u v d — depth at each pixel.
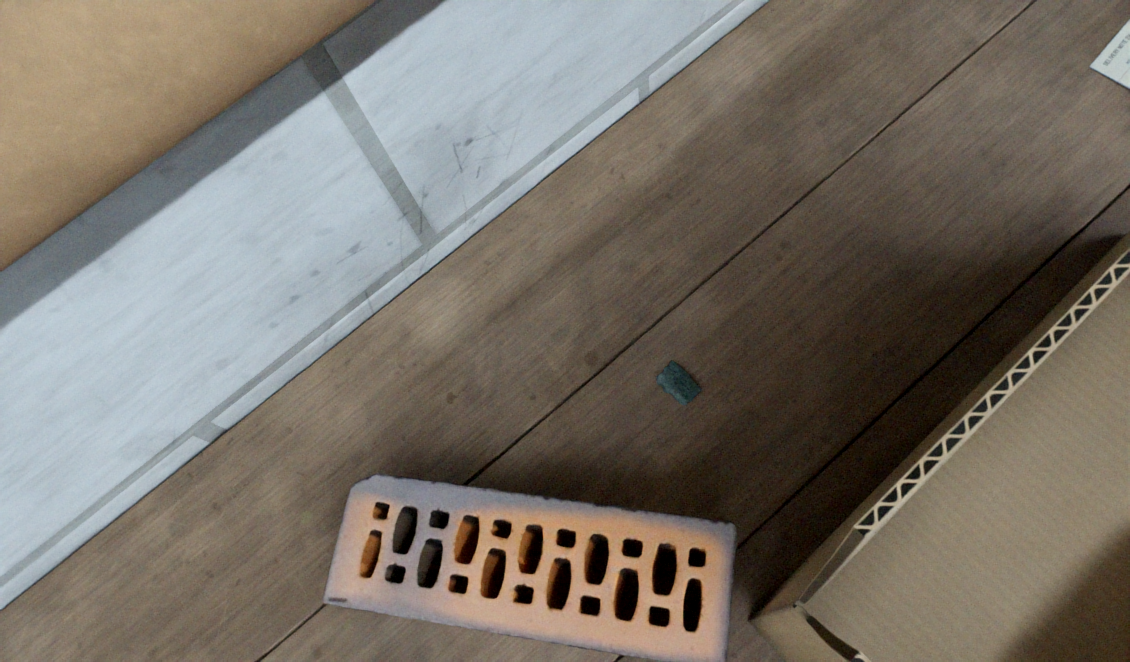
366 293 0.612
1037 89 0.626
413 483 0.507
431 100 0.505
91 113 0.159
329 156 0.482
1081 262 0.571
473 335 0.610
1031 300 0.565
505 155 0.602
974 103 0.628
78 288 0.427
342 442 0.592
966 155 0.613
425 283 0.632
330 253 0.548
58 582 0.581
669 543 0.474
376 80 0.462
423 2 0.445
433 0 0.448
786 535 0.529
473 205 0.624
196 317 0.504
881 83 0.646
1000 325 0.562
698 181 0.634
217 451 0.602
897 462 0.537
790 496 0.538
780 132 0.641
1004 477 0.521
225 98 0.191
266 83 0.415
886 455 0.539
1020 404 0.536
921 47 0.653
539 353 0.598
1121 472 0.513
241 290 0.514
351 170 0.503
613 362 0.588
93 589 0.576
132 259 0.438
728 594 0.460
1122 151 0.598
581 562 0.476
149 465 0.585
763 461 0.548
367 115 0.478
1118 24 0.638
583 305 0.608
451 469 0.574
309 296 0.566
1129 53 0.625
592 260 0.621
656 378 0.580
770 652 0.505
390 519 0.500
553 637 0.463
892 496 0.178
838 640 0.207
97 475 0.550
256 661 0.544
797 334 0.578
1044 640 0.484
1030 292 0.568
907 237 0.595
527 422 0.580
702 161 0.640
